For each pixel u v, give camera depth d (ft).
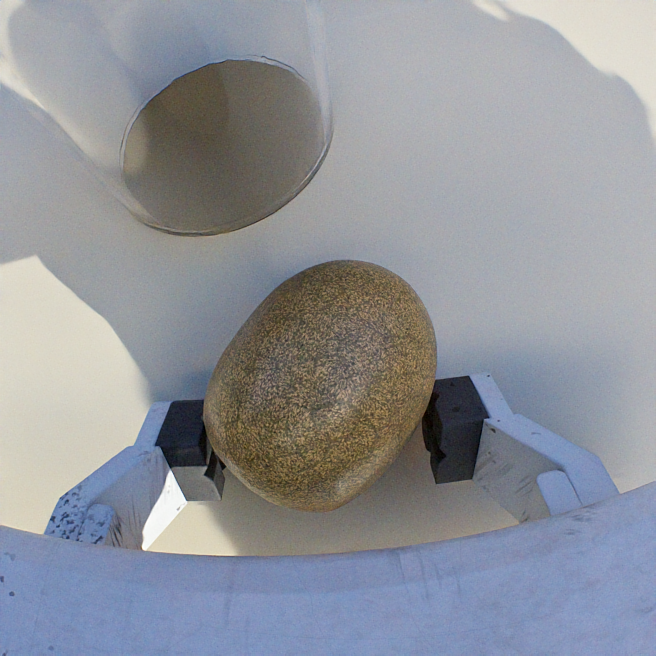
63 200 0.379
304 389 0.201
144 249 0.371
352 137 0.378
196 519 0.347
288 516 0.347
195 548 0.344
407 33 0.392
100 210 0.376
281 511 0.347
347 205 0.371
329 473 0.208
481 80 0.384
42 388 0.360
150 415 0.283
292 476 0.204
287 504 0.222
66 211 0.377
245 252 0.369
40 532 0.345
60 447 0.354
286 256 0.368
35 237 0.376
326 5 0.398
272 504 0.348
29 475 0.351
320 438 0.200
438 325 0.360
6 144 0.391
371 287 0.221
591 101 0.382
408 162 0.375
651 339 0.355
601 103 0.382
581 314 0.359
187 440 0.259
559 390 0.353
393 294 0.223
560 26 0.396
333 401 0.201
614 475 0.343
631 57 0.392
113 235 0.373
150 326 0.364
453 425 0.254
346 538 0.344
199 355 0.361
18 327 0.366
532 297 0.361
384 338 0.211
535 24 0.395
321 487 0.212
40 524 0.346
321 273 0.230
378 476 0.239
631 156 0.375
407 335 0.219
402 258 0.366
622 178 0.372
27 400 0.359
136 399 0.358
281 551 0.343
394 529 0.344
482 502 0.345
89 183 0.380
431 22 0.394
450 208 0.370
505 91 0.383
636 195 0.370
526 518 0.206
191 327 0.363
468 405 0.265
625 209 0.369
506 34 0.392
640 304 0.359
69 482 0.351
